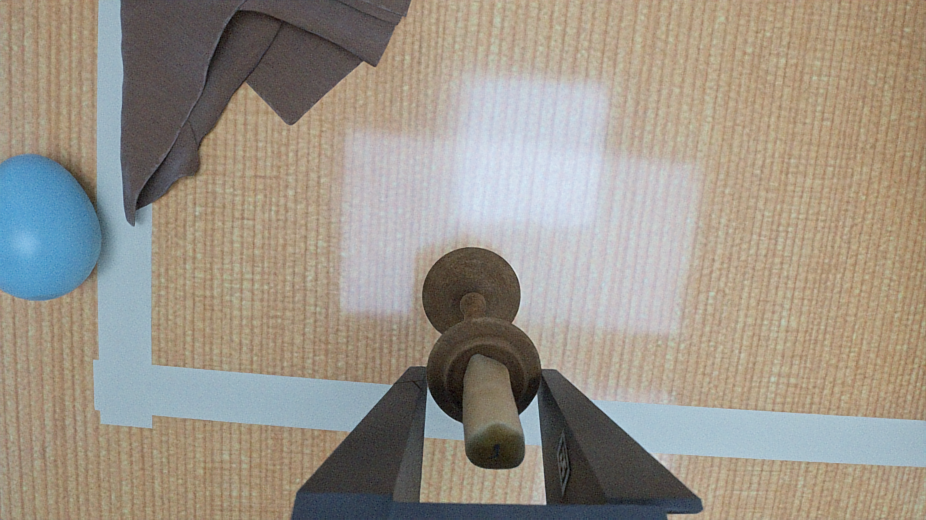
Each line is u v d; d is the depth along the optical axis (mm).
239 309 319
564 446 144
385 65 301
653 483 109
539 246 318
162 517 338
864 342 332
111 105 300
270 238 314
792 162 314
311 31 281
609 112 308
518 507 97
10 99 298
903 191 318
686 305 326
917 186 318
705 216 318
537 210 315
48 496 335
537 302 323
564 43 301
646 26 301
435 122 306
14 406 325
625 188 314
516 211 315
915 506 351
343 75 300
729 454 341
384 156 308
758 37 303
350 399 329
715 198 316
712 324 328
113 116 301
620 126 309
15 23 292
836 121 311
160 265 314
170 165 298
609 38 302
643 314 326
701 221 318
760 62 305
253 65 292
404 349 325
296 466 335
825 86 308
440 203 313
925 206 320
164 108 295
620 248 319
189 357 323
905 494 349
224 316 320
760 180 315
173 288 317
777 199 317
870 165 316
